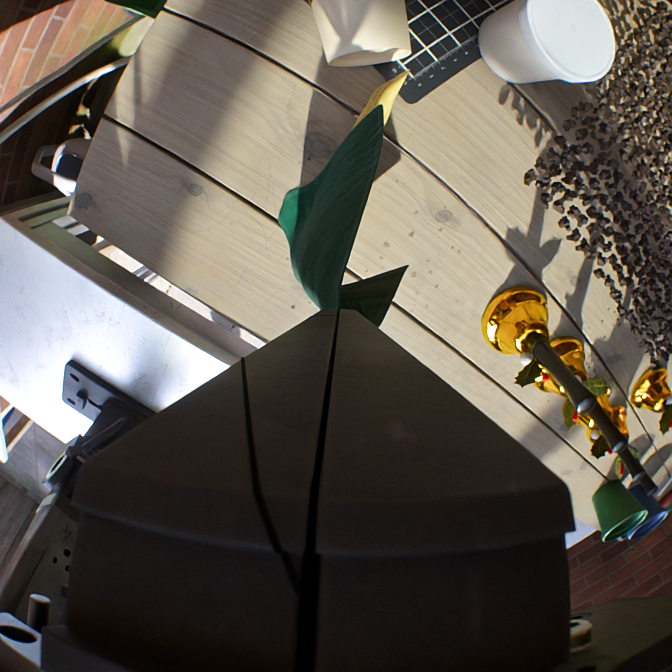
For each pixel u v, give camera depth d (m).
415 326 0.315
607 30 0.107
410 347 0.327
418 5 0.173
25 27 0.371
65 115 0.771
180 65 0.203
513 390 0.351
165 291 1.225
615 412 0.355
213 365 0.310
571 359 0.297
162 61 0.199
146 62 0.198
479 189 0.249
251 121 0.230
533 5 0.109
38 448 1.868
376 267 0.288
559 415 0.371
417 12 0.176
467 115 0.219
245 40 0.195
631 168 0.218
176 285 0.302
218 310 0.314
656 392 0.316
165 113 0.223
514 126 0.219
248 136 0.236
